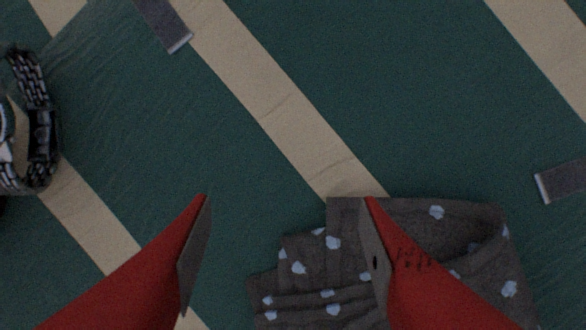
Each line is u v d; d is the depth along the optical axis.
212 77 0.278
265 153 0.281
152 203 0.294
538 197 0.266
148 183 0.292
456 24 0.258
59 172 0.298
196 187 0.289
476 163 0.267
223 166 0.285
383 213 0.124
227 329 0.300
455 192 0.271
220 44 0.275
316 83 0.272
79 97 0.289
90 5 0.280
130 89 0.285
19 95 0.294
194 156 0.286
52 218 0.303
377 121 0.271
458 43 0.259
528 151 0.263
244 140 0.281
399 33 0.262
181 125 0.284
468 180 0.269
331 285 0.266
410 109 0.267
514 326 0.079
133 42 0.280
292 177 0.281
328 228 0.266
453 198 0.272
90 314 0.080
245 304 0.296
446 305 0.084
